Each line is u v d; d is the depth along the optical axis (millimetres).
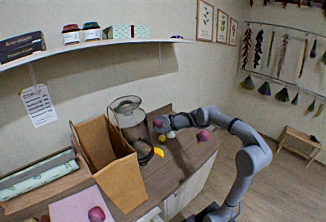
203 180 1014
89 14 450
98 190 466
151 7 653
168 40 593
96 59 577
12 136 339
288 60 1355
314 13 769
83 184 477
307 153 1381
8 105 304
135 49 712
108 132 516
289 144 1651
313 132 1267
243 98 2173
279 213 826
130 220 368
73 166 452
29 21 267
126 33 466
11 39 178
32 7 247
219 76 1637
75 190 438
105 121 488
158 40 554
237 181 268
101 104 690
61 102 516
